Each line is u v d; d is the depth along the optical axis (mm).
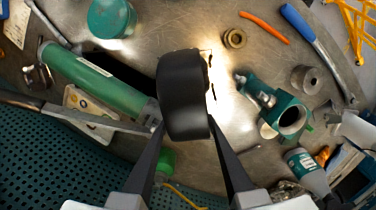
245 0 258
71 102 349
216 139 118
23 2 211
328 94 350
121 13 216
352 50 1068
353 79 327
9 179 162
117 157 436
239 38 279
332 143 439
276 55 309
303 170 343
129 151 427
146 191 70
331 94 350
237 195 60
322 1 872
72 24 263
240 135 402
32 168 219
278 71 325
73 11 249
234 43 268
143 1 257
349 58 1109
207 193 515
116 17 218
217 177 479
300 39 289
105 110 348
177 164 448
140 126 220
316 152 452
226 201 522
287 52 304
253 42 298
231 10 269
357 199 893
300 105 165
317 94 350
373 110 1405
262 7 263
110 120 190
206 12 272
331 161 460
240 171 78
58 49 207
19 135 243
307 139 420
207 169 459
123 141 410
